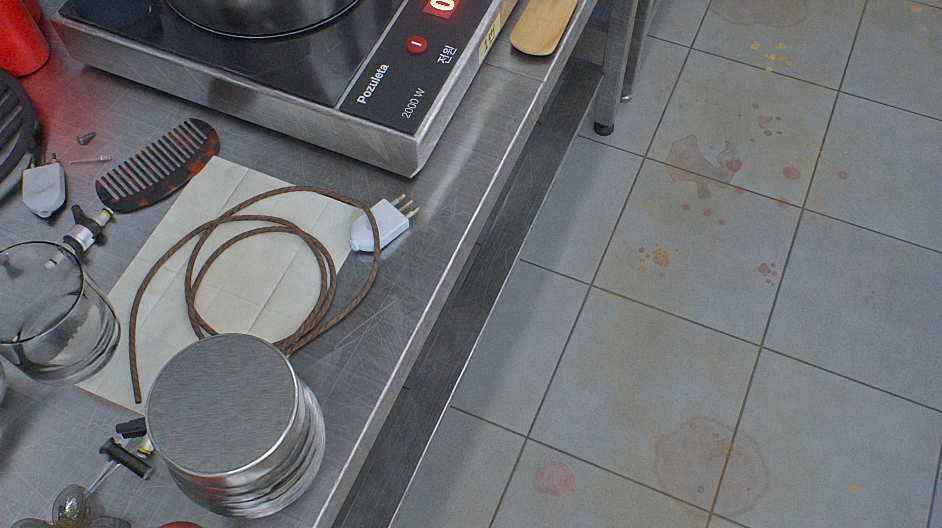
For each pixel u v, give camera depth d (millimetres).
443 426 1447
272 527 658
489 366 1499
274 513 663
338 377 717
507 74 873
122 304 753
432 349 1330
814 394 1464
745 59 1829
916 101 1765
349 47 803
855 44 1843
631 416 1451
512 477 1404
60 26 836
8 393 715
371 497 1221
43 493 674
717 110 1764
